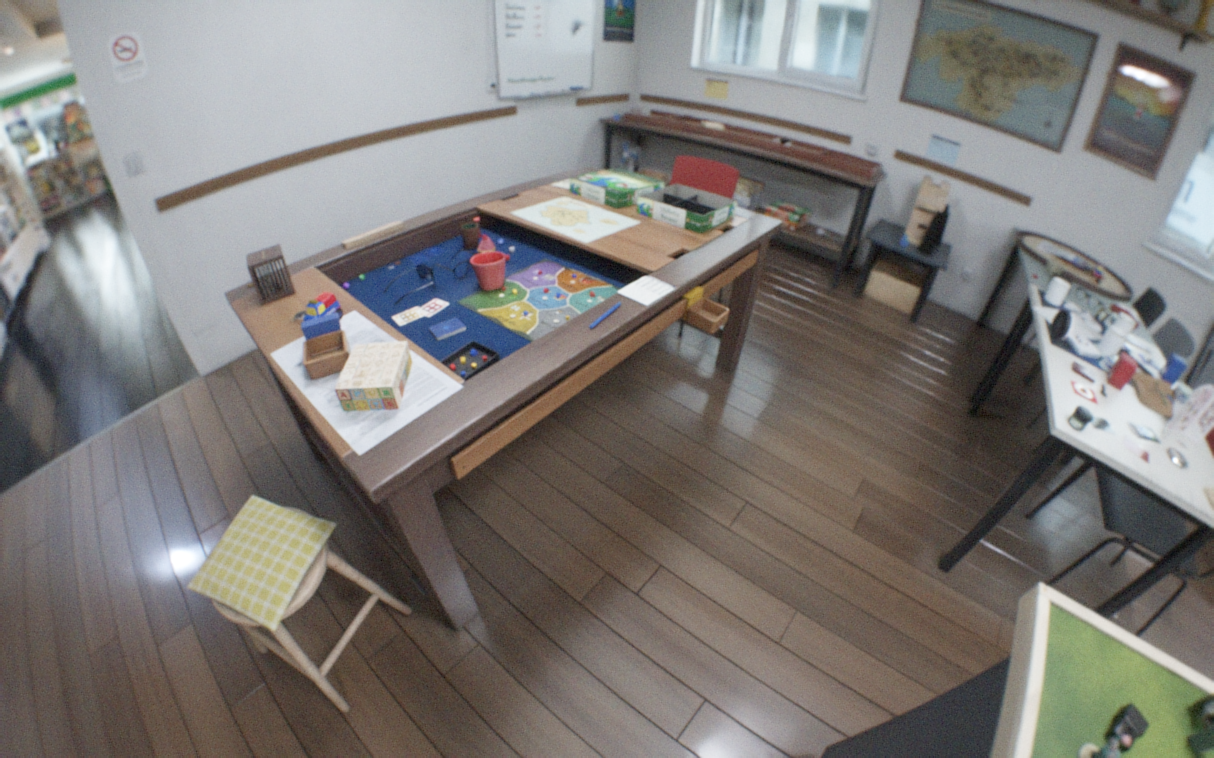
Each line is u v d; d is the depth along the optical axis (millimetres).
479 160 2939
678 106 3585
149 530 1360
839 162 2640
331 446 810
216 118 1629
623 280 1527
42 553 1170
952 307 2905
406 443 821
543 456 1798
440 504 1600
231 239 1947
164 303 1785
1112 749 254
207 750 857
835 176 2605
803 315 2701
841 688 1112
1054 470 1727
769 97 3081
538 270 1563
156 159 1498
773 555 1474
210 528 1414
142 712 879
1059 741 302
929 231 2438
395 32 2076
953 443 1880
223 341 2121
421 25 2160
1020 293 2520
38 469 1474
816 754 976
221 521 1444
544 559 1456
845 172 2620
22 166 4674
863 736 775
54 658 901
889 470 1762
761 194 3371
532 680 1151
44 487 1406
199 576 826
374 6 1913
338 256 1448
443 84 2460
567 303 1397
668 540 1523
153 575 1227
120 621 1071
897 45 2323
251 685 1029
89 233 4220
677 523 1577
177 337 2364
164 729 864
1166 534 923
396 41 2108
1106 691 327
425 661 1168
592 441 1868
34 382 1960
